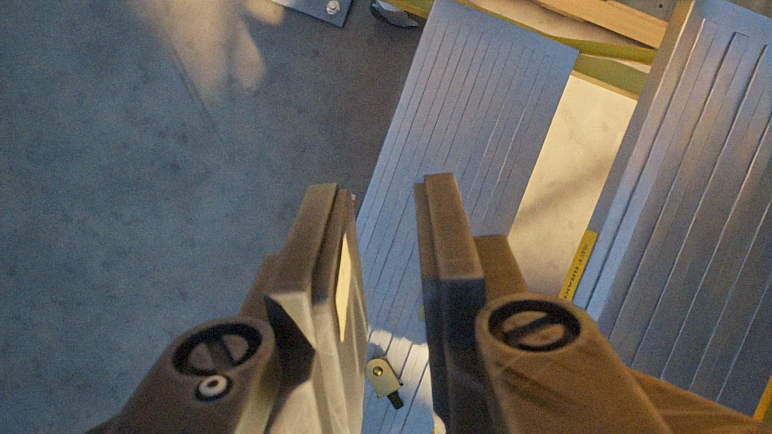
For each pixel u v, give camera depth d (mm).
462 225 75
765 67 413
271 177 878
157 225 878
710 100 414
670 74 413
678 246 430
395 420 688
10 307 881
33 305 883
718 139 421
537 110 651
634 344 438
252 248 890
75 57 841
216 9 843
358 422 82
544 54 644
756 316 437
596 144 900
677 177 420
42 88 844
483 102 644
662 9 759
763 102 419
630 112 896
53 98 846
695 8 408
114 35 840
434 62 636
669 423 50
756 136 422
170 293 892
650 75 433
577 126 895
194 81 854
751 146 423
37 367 895
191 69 852
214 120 863
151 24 841
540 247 916
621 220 425
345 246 82
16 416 903
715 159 423
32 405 902
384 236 657
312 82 864
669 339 439
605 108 893
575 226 915
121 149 861
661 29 791
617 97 892
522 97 648
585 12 829
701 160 422
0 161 853
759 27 412
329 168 881
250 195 880
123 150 861
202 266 890
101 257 879
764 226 428
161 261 885
